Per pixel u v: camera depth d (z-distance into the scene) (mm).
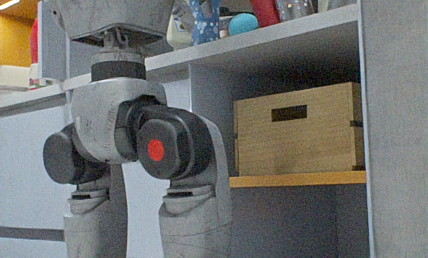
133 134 884
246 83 1490
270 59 1337
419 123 835
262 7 1249
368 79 892
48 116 1743
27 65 2715
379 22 884
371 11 894
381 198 868
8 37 2658
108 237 1010
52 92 1728
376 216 872
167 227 864
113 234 1018
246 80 1491
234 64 1379
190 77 1346
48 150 1003
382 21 881
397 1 866
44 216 1732
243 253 1426
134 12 896
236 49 1232
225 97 1427
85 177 993
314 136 1195
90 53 1738
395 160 856
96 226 993
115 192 1022
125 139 878
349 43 1210
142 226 1433
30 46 1880
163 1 930
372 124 884
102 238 1001
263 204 1498
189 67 1349
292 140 1232
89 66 1732
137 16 902
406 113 848
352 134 1136
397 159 854
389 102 867
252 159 1302
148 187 1425
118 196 1027
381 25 882
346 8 1055
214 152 870
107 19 893
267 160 1273
